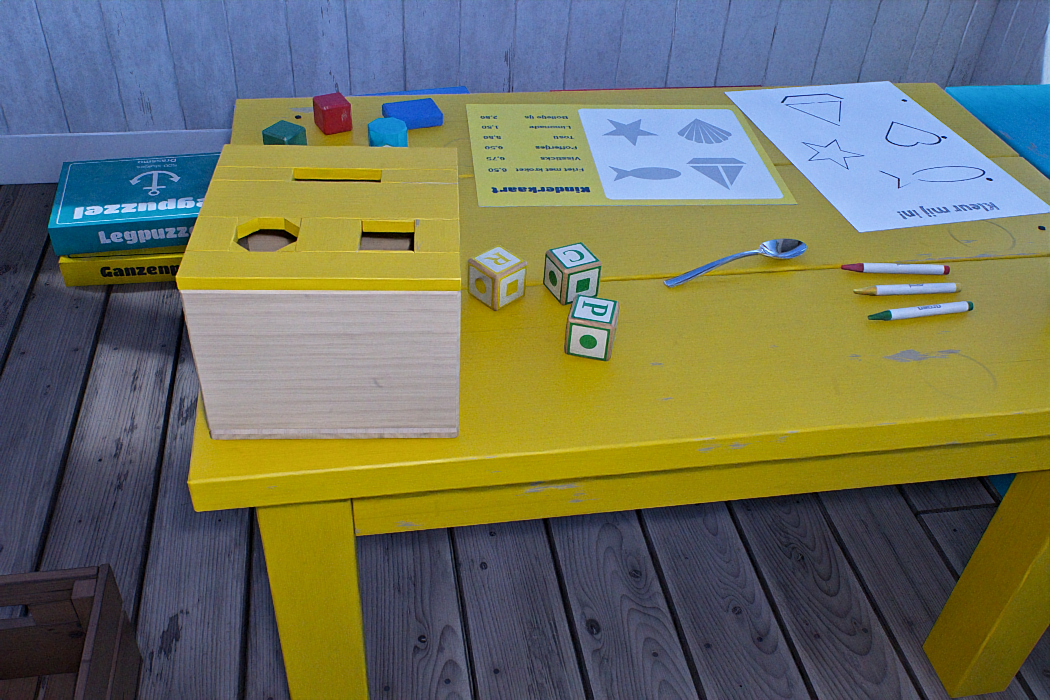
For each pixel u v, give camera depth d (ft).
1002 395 2.302
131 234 4.920
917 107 3.540
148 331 4.708
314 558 2.334
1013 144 3.657
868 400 2.263
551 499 2.445
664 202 2.915
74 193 5.056
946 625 3.359
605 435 2.127
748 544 3.870
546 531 3.873
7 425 4.164
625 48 5.803
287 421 2.024
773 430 2.168
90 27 5.214
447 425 2.060
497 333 2.388
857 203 2.970
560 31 5.667
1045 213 2.986
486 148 3.124
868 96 3.593
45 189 5.664
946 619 3.356
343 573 2.388
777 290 2.593
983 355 2.419
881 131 3.369
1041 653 3.537
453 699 3.274
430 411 2.032
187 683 3.269
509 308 2.470
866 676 3.426
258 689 3.266
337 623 2.512
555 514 2.484
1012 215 2.962
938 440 2.277
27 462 4.005
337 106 3.096
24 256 5.133
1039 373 2.375
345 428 2.047
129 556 3.666
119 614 3.063
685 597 3.649
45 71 5.320
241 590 3.570
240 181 2.056
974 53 6.221
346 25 5.443
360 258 1.856
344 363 1.934
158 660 3.331
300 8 5.332
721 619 3.581
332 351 1.912
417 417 2.040
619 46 5.797
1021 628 3.132
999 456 2.642
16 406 4.256
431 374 1.967
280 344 1.893
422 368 1.955
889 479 2.625
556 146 3.159
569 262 2.441
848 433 2.207
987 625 3.132
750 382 2.292
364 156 2.169
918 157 3.230
